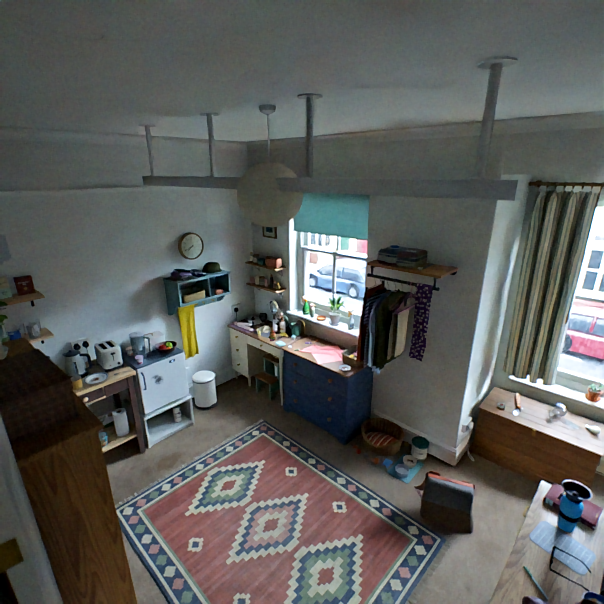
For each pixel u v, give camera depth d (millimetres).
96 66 1141
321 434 3770
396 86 1436
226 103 1772
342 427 3589
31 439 1018
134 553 2604
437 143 2772
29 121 2352
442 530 2757
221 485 3157
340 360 3631
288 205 1878
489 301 3019
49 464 1011
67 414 1083
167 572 2473
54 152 2899
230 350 4691
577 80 1357
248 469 3325
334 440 3685
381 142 3072
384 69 1194
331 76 1279
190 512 2909
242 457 3465
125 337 3656
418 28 852
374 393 3808
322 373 3590
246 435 3754
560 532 1871
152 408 3523
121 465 3386
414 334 2935
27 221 2874
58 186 2969
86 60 1080
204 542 2672
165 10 749
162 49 987
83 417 1109
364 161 3222
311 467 3343
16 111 1967
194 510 2926
